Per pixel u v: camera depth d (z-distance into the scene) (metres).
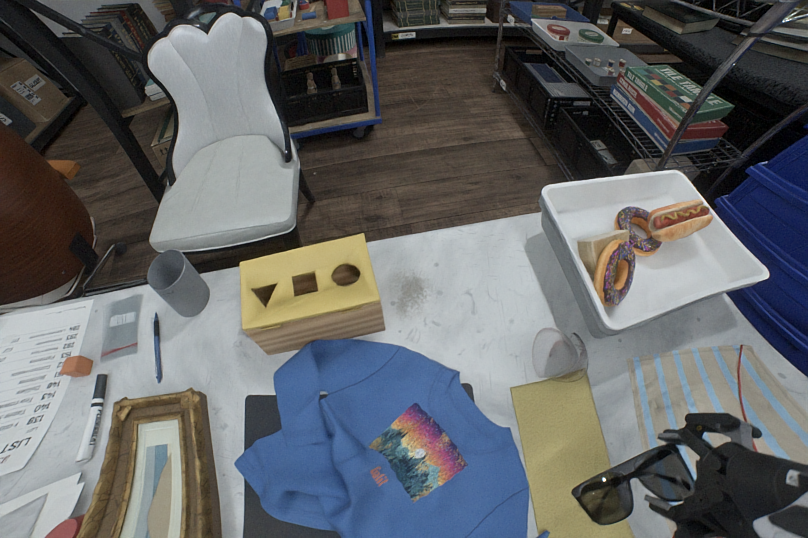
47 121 2.309
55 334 0.580
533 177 1.784
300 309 0.492
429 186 1.764
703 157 1.430
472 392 0.519
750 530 0.261
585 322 0.545
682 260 0.577
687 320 0.554
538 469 0.445
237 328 0.590
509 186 1.752
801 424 0.453
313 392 0.523
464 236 0.679
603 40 1.426
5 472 0.455
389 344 0.568
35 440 0.475
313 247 0.549
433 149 1.913
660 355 0.523
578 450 0.454
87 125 2.427
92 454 0.461
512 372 0.535
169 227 1.054
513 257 0.650
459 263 0.648
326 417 0.488
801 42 1.061
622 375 0.513
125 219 1.761
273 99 1.171
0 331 0.588
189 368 0.548
